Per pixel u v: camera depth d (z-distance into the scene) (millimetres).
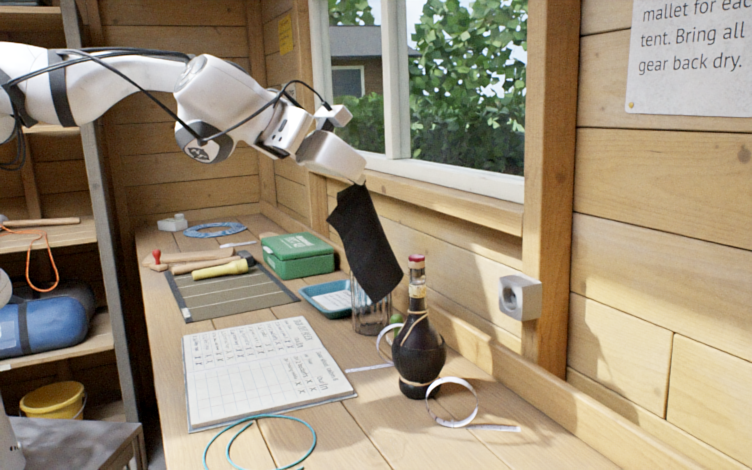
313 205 2086
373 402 991
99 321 2374
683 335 782
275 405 972
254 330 1304
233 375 1083
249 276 1742
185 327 1368
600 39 844
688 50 715
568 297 976
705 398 761
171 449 881
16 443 1070
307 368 1097
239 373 1090
